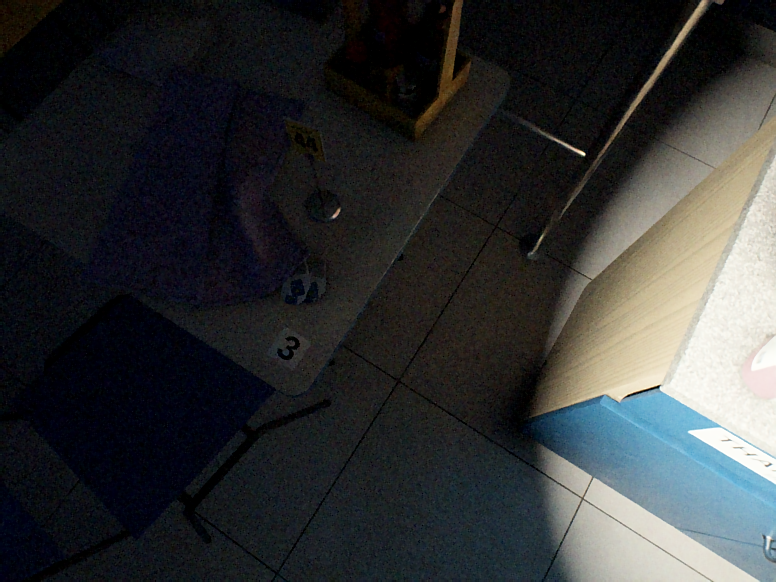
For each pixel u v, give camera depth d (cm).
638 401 74.6
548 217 142.6
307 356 76.3
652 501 118.6
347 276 80.4
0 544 76.7
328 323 77.9
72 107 90.5
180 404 102.7
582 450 115.5
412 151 87.9
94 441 100.1
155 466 98.8
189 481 98.0
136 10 95.0
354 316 78.3
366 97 86.3
